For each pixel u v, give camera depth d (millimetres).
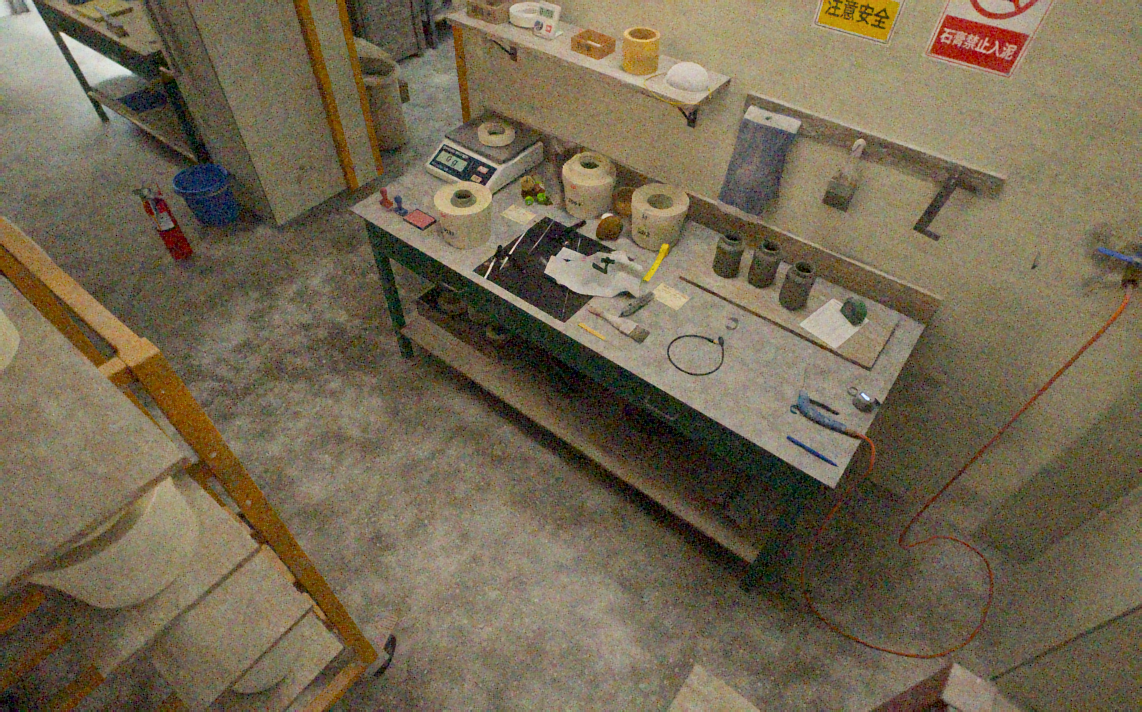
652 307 1894
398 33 4554
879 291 1894
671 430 2328
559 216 2186
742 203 1948
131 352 802
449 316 2687
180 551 833
